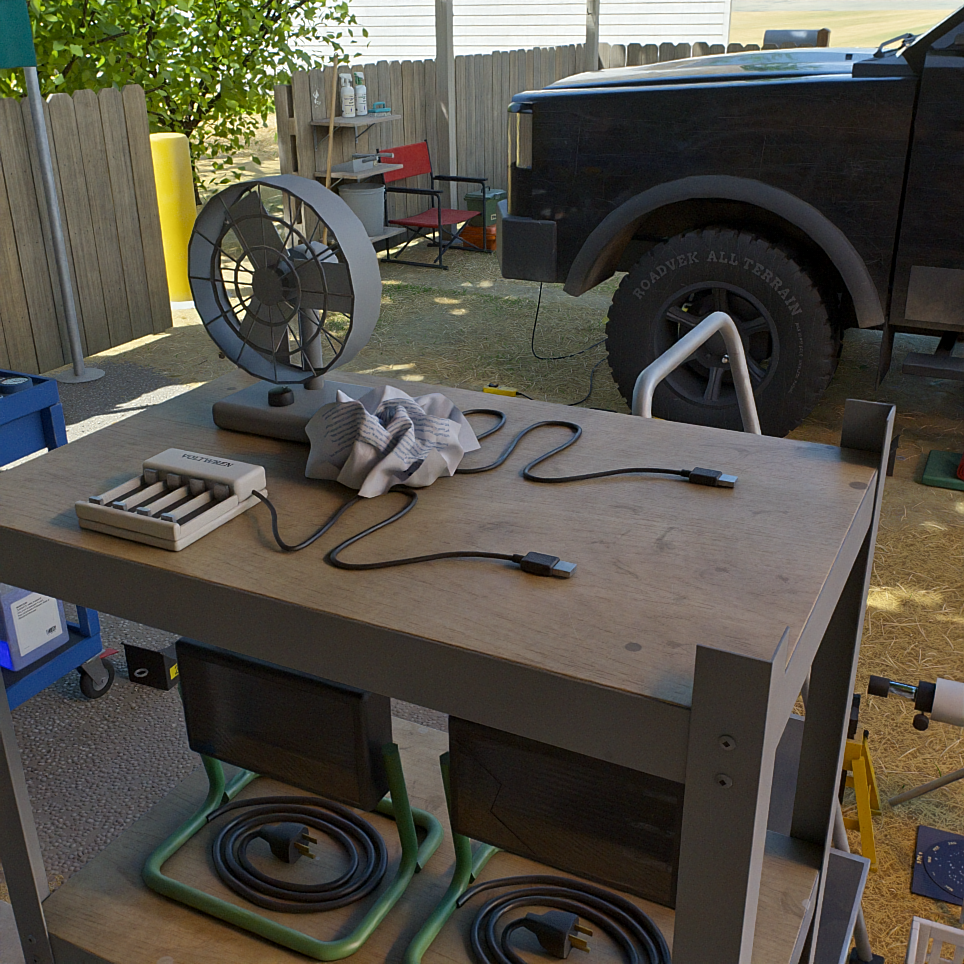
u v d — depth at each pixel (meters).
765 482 0.826
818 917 1.058
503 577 0.694
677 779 0.583
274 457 0.884
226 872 1.006
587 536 0.746
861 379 4.859
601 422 0.949
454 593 0.676
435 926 0.937
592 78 4.240
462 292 6.408
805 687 1.747
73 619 3.022
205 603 0.703
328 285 0.882
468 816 0.934
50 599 2.490
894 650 2.831
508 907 0.965
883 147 3.469
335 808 1.088
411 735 1.203
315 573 0.702
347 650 0.660
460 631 0.635
